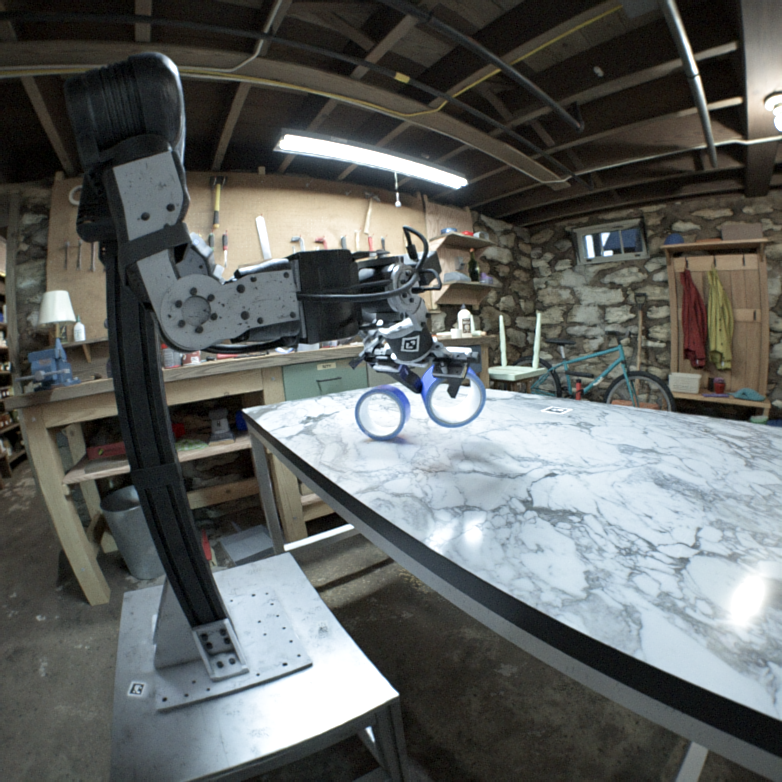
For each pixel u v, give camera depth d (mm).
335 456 557
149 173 187
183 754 216
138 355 321
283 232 1789
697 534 219
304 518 1477
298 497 1432
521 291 3228
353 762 493
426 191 2477
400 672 784
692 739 92
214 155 1437
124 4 453
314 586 1208
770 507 210
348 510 456
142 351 330
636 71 755
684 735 97
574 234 2873
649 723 436
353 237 2054
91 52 464
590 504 321
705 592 155
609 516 290
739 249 1601
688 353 2054
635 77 787
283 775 442
